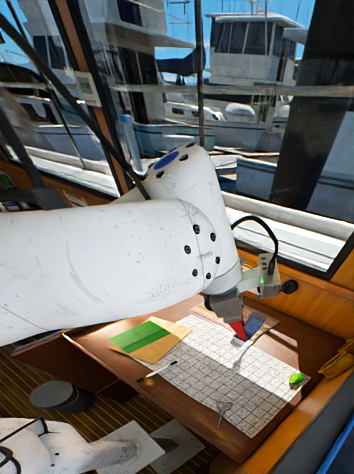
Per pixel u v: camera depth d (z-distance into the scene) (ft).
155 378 1.954
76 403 4.173
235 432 1.699
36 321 0.411
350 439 0.999
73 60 1.743
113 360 2.042
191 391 1.886
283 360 2.224
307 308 2.459
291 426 1.408
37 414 4.453
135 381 1.917
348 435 1.011
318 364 2.229
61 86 0.342
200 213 0.408
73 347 2.571
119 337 2.221
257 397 1.903
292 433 1.239
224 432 1.691
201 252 0.443
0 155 3.648
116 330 2.295
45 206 0.278
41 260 0.306
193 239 0.411
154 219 0.346
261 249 2.166
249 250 2.260
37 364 2.399
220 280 0.762
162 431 4.408
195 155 0.442
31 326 0.420
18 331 0.413
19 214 0.278
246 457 1.587
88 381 3.287
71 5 1.465
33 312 0.385
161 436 4.342
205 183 0.476
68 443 1.194
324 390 1.574
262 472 1.050
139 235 0.340
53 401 3.791
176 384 1.918
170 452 4.164
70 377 2.938
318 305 2.333
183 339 2.276
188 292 0.508
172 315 2.525
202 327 2.419
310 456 0.973
